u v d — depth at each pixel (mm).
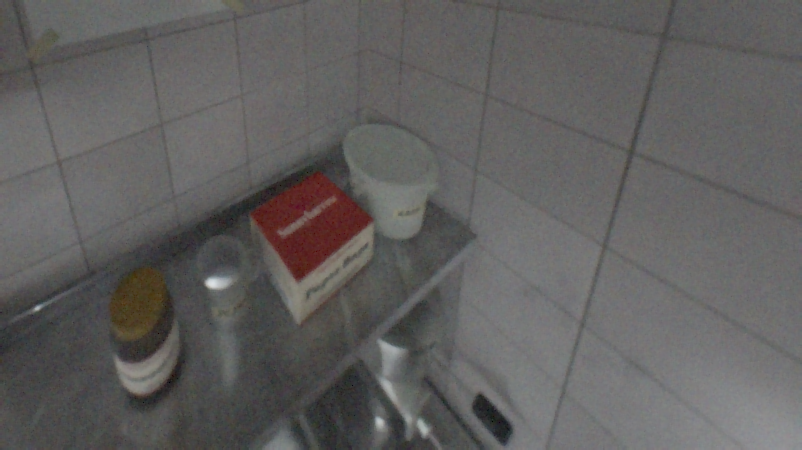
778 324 308
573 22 399
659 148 355
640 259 385
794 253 293
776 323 309
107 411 375
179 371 403
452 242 527
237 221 597
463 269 604
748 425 336
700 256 343
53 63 417
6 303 449
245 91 574
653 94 351
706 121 323
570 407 485
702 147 328
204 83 530
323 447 605
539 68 439
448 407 703
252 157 613
